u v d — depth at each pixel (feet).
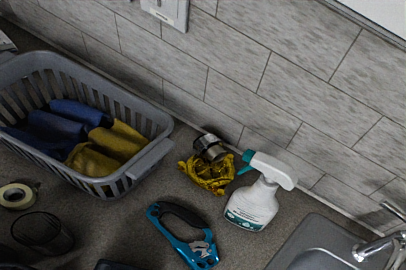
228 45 1.715
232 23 1.593
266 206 1.865
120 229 2.056
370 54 1.392
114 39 2.118
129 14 1.872
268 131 2.139
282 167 1.531
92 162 1.965
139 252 2.026
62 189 2.072
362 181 2.101
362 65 1.450
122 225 2.069
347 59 1.461
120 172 1.728
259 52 1.658
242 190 1.886
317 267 2.619
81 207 2.054
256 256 2.194
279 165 1.529
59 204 2.030
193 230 2.165
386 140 1.733
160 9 1.695
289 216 2.378
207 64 1.903
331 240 2.370
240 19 1.554
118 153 2.129
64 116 2.159
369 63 1.427
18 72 1.907
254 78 1.818
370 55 1.396
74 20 2.153
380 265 2.381
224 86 1.987
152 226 2.111
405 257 1.786
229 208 2.052
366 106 1.617
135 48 2.092
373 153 1.854
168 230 2.125
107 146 2.086
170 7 1.649
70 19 2.165
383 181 2.006
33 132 2.112
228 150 2.488
